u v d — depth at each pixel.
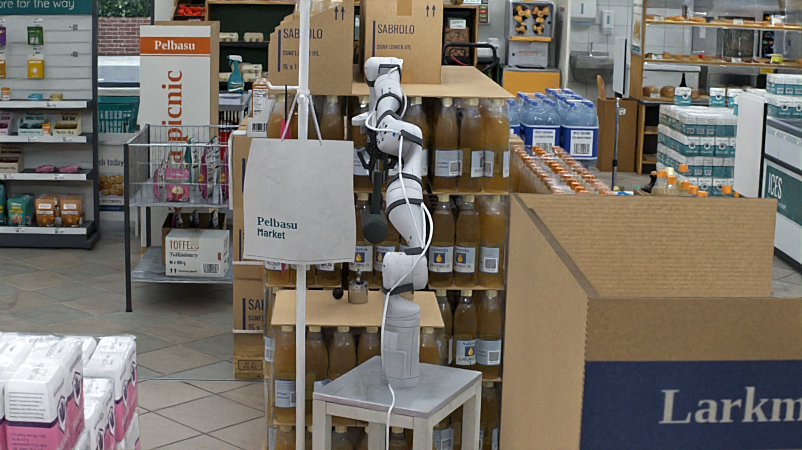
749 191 3.888
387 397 3.165
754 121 3.843
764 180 8.450
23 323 6.329
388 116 3.465
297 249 3.572
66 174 7.897
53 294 6.898
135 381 2.531
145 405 5.234
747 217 1.889
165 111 7.312
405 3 4.353
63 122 8.049
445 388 3.244
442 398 3.168
